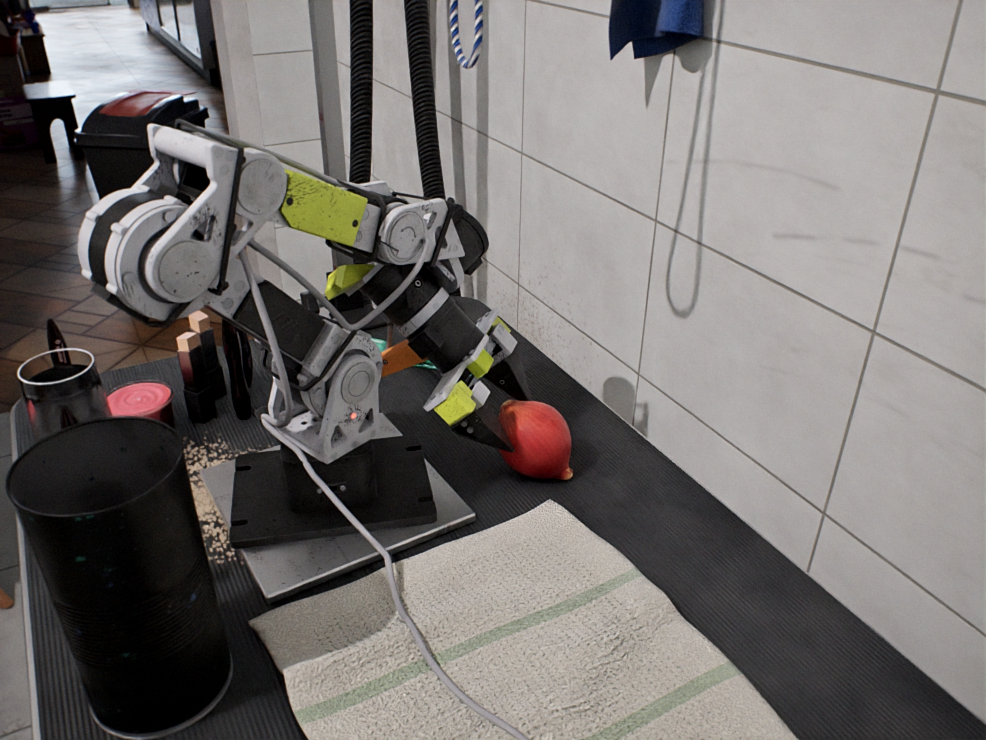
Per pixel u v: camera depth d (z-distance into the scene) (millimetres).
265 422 733
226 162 528
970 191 594
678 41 819
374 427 730
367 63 1203
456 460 836
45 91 3744
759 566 711
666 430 1003
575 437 874
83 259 536
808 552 834
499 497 787
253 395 936
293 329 630
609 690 593
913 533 712
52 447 524
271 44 1797
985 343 612
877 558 755
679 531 748
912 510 707
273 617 647
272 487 764
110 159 2611
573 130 1025
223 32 1770
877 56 634
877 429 721
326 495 727
